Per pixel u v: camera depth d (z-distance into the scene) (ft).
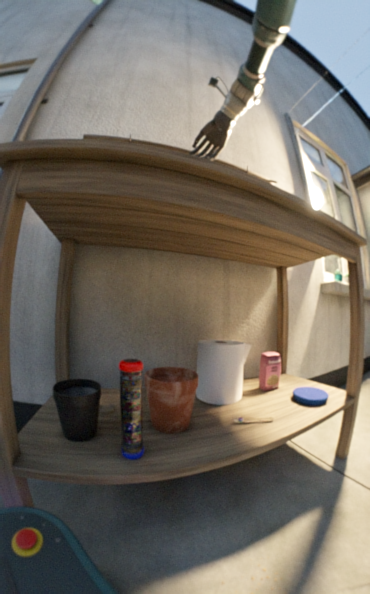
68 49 2.365
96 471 0.956
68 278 2.275
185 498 1.561
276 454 2.142
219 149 1.651
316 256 2.578
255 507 1.352
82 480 0.887
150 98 3.062
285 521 1.103
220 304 3.139
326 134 5.176
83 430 1.236
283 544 0.881
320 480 1.464
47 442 1.113
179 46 3.471
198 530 1.167
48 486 1.396
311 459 1.862
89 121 2.687
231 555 0.891
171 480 1.831
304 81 5.526
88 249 2.611
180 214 1.793
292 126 4.245
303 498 1.303
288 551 0.803
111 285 2.678
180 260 2.993
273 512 1.242
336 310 4.162
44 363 2.325
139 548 0.966
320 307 3.933
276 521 1.132
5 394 0.855
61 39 2.494
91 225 1.985
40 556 0.369
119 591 0.587
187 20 3.779
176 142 3.136
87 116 2.678
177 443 1.361
